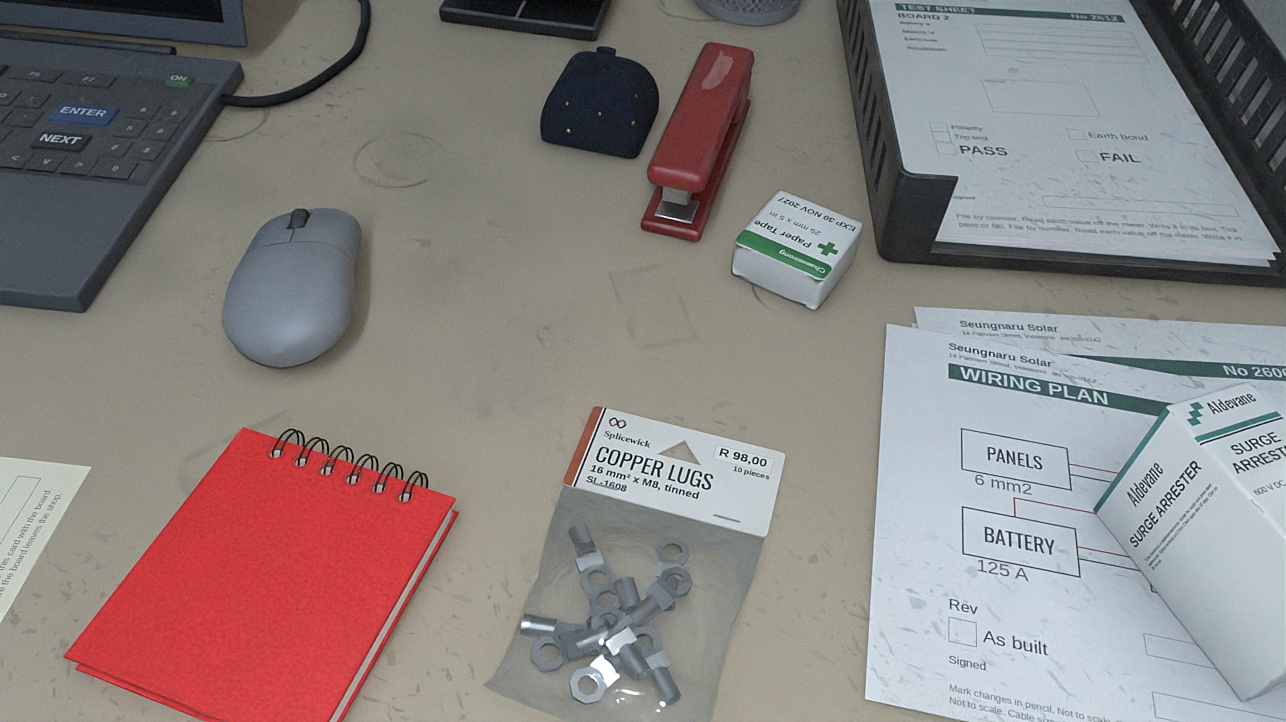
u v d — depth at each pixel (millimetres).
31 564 404
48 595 396
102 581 401
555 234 555
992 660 393
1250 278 544
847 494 446
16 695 368
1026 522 438
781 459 455
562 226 560
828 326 516
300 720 353
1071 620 406
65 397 463
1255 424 382
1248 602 371
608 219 566
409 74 656
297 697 358
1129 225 574
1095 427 476
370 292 518
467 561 414
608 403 475
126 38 670
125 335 490
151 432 452
